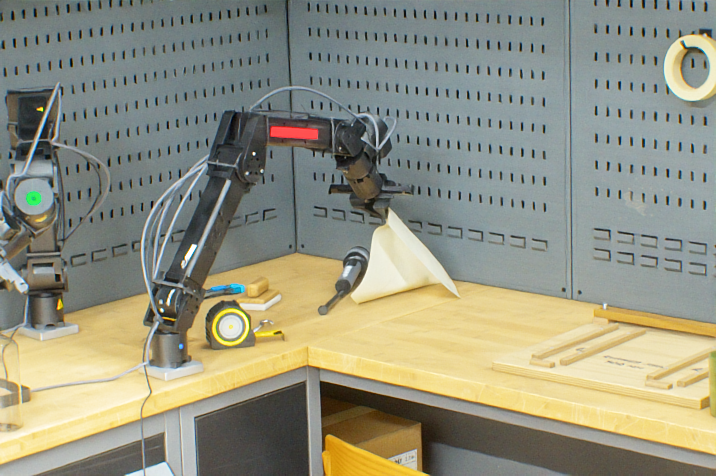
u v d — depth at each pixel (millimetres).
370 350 3553
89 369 3488
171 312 3414
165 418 3376
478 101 3924
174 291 3414
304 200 4286
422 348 3556
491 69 3888
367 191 3777
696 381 3239
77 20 3805
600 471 3967
